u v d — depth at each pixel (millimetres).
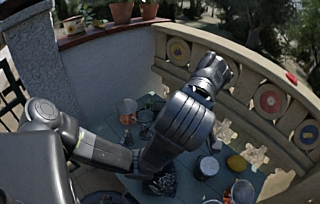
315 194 197
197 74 238
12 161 89
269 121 450
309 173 262
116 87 782
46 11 288
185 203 440
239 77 485
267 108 436
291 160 357
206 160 476
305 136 302
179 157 592
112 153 330
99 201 594
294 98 306
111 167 319
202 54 571
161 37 698
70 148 239
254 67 379
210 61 249
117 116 757
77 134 263
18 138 115
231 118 573
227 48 429
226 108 579
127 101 731
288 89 300
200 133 160
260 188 437
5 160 83
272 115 422
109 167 315
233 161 510
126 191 477
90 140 295
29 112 177
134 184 498
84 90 633
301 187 286
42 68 403
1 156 82
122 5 527
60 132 224
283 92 347
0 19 173
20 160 98
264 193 570
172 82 772
